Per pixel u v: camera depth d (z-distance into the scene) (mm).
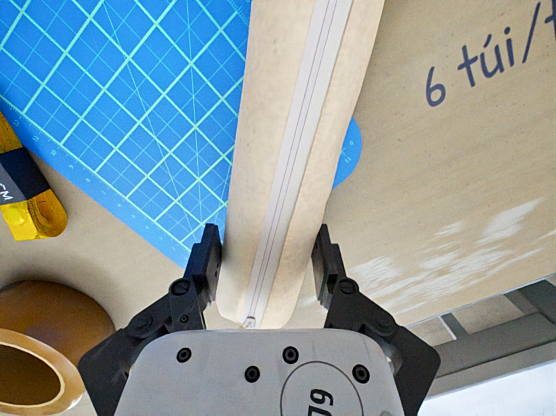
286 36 102
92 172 179
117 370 106
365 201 195
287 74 106
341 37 103
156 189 185
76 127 166
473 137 177
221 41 148
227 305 168
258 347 99
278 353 97
